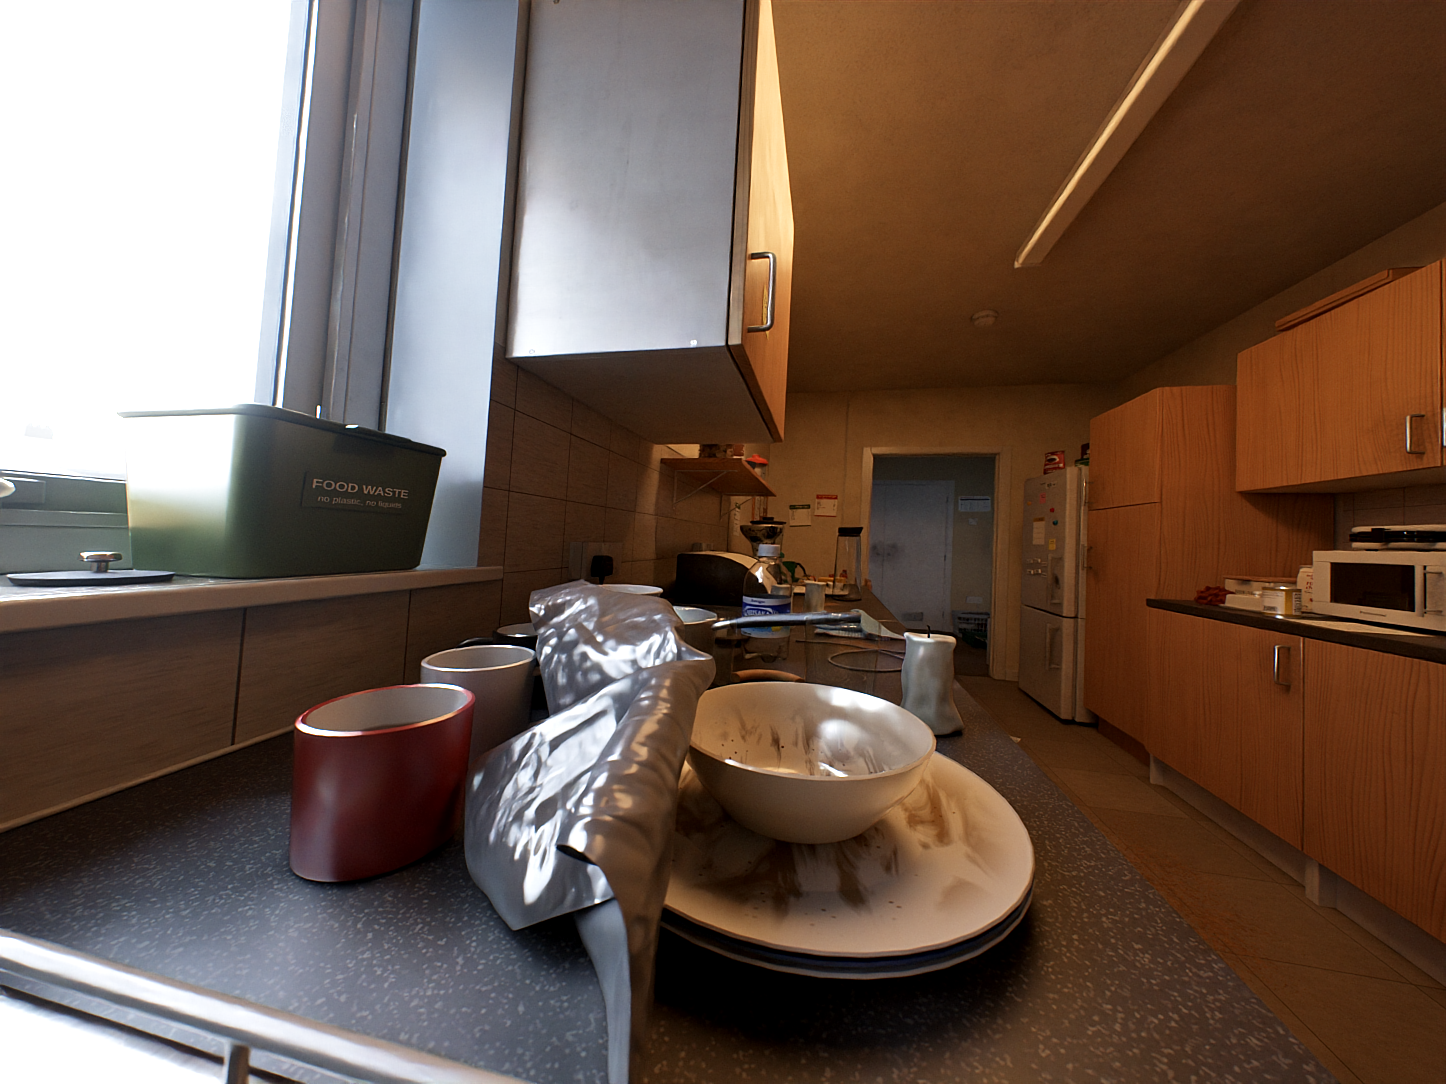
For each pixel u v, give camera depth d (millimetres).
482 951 197
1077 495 2409
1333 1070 811
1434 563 1140
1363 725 1094
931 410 3360
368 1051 87
